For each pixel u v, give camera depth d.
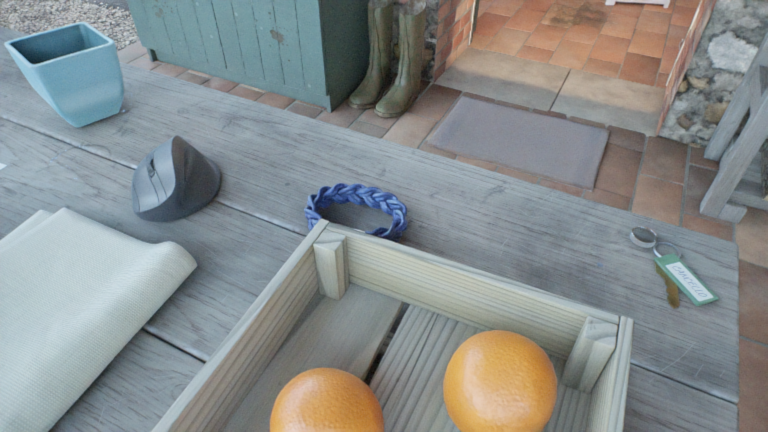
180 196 0.449
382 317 0.375
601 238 0.455
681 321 0.390
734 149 1.438
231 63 2.083
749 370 1.185
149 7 2.106
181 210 0.460
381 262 0.364
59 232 0.442
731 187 1.490
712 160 1.790
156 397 0.344
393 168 0.531
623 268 0.429
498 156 1.792
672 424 0.330
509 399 0.268
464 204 0.489
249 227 0.466
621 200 1.631
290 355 0.352
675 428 0.328
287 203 0.490
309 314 0.377
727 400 0.346
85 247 0.429
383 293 0.387
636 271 0.427
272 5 1.805
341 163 0.538
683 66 1.784
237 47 2.012
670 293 0.407
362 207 0.486
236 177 0.520
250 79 2.154
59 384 0.331
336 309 0.381
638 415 0.335
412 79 2.028
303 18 1.777
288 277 0.334
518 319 0.340
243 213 0.480
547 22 2.692
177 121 0.598
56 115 0.608
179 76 2.246
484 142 1.862
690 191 1.666
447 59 2.259
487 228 0.465
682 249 0.445
